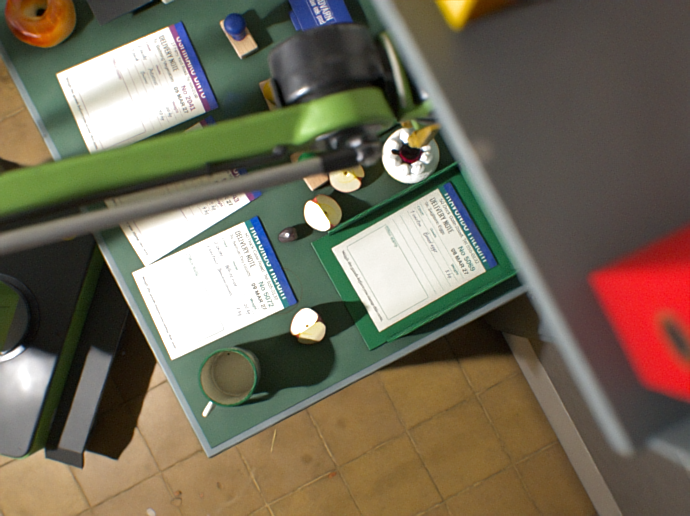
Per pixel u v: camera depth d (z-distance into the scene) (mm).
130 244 1114
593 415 1379
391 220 1111
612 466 1438
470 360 1847
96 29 1128
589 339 313
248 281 1110
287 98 632
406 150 1067
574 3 319
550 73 318
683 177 316
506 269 1112
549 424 1841
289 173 570
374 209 1079
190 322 1107
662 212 316
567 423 1632
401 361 1845
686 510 1123
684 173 316
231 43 1120
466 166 330
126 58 1124
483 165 316
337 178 1086
